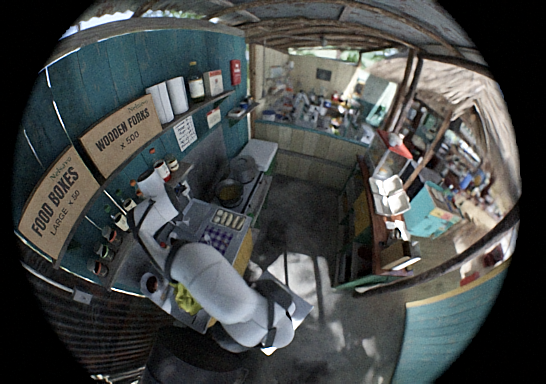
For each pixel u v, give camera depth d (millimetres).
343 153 2074
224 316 187
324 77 3192
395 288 788
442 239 1685
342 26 752
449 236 1682
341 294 1436
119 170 407
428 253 1574
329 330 1136
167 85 566
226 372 351
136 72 409
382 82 3694
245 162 1473
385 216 1114
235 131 1791
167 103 581
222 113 1379
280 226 2112
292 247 1901
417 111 2229
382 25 500
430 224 1491
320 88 3487
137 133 448
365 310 1232
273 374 776
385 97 4072
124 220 501
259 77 1806
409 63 745
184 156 1048
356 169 1889
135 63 371
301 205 2367
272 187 2608
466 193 1124
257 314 237
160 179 385
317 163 2377
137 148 473
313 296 1454
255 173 1683
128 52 294
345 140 1893
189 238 1044
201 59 792
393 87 3593
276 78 2071
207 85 890
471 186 1180
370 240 1321
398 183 1191
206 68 891
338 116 3740
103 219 459
